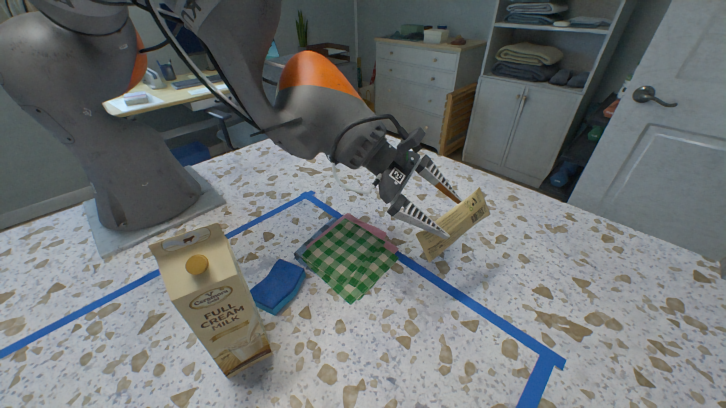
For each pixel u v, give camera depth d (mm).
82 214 769
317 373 445
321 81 431
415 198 806
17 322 520
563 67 2064
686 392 417
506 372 442
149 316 526
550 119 1913
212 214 761
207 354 470
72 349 480
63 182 2039
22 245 678
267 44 401
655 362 451
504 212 751
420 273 596
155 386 433
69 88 530
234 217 750
